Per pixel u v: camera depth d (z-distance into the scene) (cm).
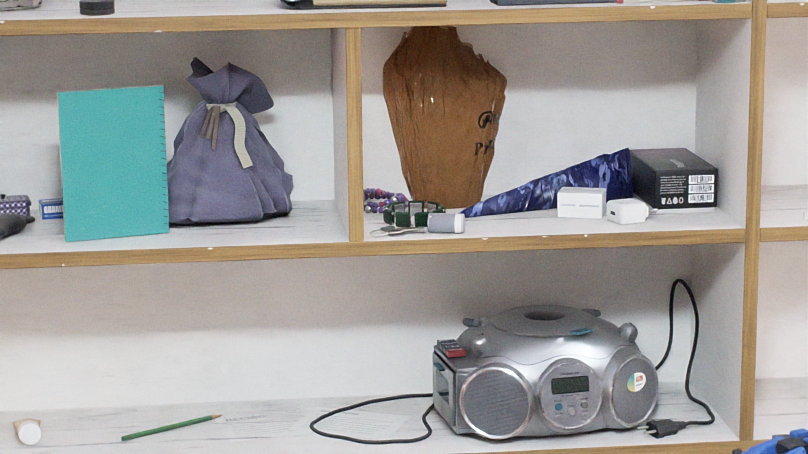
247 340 279.9
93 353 277.8
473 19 245.3
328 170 275.6
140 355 278.7
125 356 278.5
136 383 279.5
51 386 278.3
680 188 264.0
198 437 265.7
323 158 275.1
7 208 265.1
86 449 261.4
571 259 282.4
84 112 248.7
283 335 280.3
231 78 260.8
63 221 264.2
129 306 276.9
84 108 248.5
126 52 268.8
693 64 277.8
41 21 239.6
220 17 241.8
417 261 279.9
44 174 271.3
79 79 268.9
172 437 265.9
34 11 248.5
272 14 242.5
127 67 269.3
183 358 279.4
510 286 282.3
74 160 249.5
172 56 269.6
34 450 261.2
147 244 250.0
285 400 281.6
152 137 252.5
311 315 280.1
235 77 260.8
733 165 260.1
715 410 273.9
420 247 251.2
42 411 277.8
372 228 257.7
